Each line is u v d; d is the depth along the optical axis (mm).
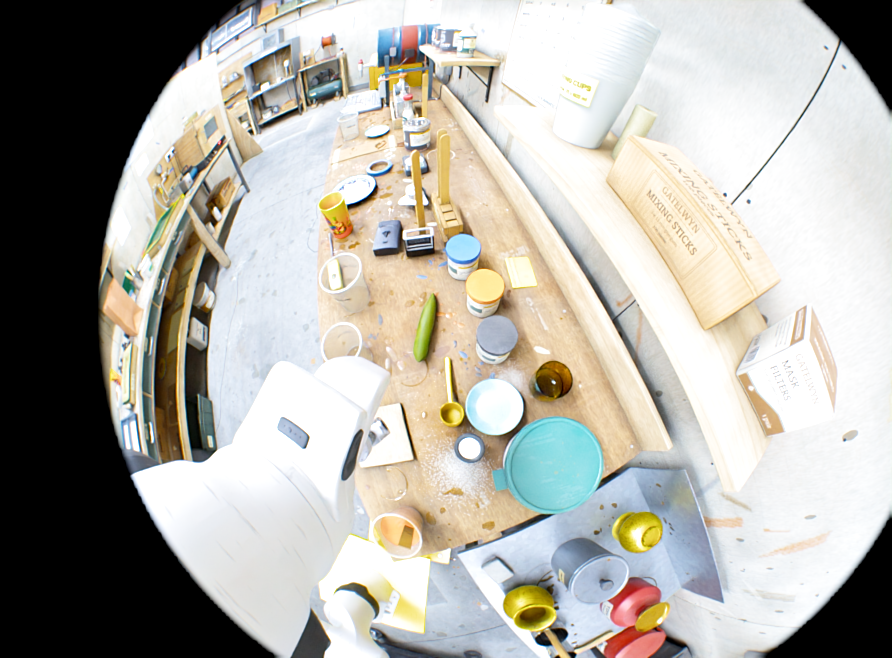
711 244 195
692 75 216
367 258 634
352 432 107
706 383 200
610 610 342
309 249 1565
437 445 478
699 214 197
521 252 739
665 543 497
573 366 615
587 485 380
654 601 326
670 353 224
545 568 451
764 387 180
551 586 423
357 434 113
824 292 169
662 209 237
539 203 755
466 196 806
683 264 232
